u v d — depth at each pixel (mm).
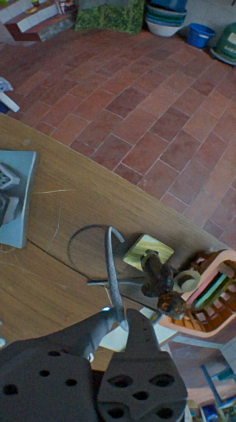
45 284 221
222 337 1051
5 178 178
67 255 219
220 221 985
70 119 943
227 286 204
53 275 220
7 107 886
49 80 918
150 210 216
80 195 215
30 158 195
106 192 215
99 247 218
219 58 839
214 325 176
